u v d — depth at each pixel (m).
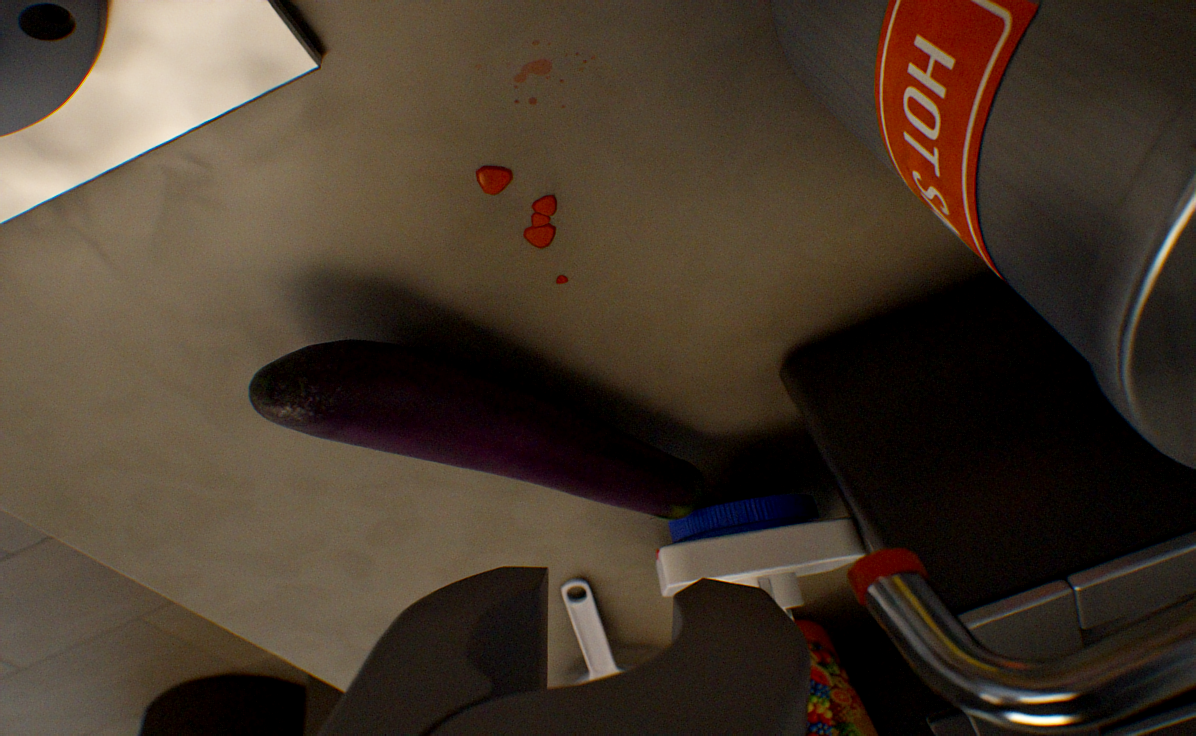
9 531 1.653
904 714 0.544
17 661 1.922
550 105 0.304
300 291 0.338
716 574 0.397
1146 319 0.147
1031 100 0.167
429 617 0.177
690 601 0.195
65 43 0.244
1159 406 0.163
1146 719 0.382
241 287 0.332
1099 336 0.159
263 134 0.294
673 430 0.427
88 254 0.312
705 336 0.389
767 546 0.401
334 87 0.287
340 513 0.427
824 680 0.529
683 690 0.150
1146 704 0.131
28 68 0.244
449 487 0.427
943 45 0.192
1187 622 0.130
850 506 0.386
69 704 2.065
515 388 0.366
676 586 0.404
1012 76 0.171
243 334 0.347
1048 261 0.173
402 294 0.347
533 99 0.302
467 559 0.468
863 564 0.161
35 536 1.674
